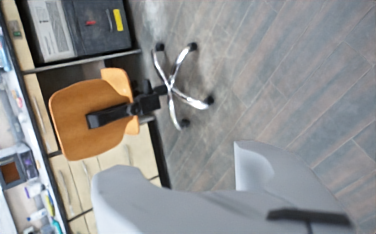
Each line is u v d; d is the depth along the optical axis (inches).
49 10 74.46
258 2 54.34
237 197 4.40
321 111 50.95
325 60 47.90
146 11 82.48
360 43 43.24
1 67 73.12
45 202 91.17
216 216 4.00
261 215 3.94
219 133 73.36
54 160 75.31
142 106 58.54
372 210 49.01
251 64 59.64
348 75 45.82
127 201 4.56
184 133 85.27
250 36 57.87
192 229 3.78
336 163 51.56
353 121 47.24
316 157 54.27
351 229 3.54
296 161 5.38
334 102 48.74
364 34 42.51
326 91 49.25
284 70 54.22
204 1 64.59
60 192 76.82
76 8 77.90
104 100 55.57
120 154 87.10
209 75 70.13
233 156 71.79
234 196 4.43
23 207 93.06
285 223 3.74
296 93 53.67
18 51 68.54
